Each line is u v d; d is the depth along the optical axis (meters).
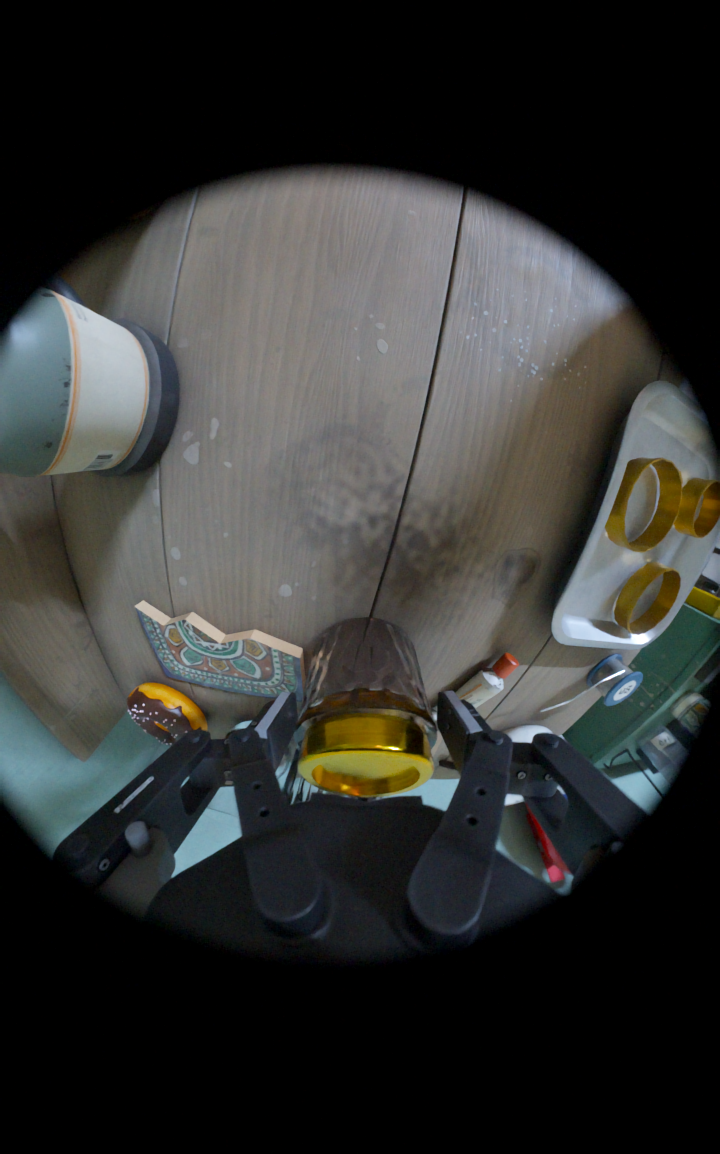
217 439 0.122
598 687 0.156
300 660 0.170
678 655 0.254
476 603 0.148
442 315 0.085
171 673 0.199
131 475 0.135
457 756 0.075
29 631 0.137
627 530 0.109
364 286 0.082
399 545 0.138
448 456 0.115
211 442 0.123
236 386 0.110
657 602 0.122
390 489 0.126
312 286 0.084
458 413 0.105
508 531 0.126
